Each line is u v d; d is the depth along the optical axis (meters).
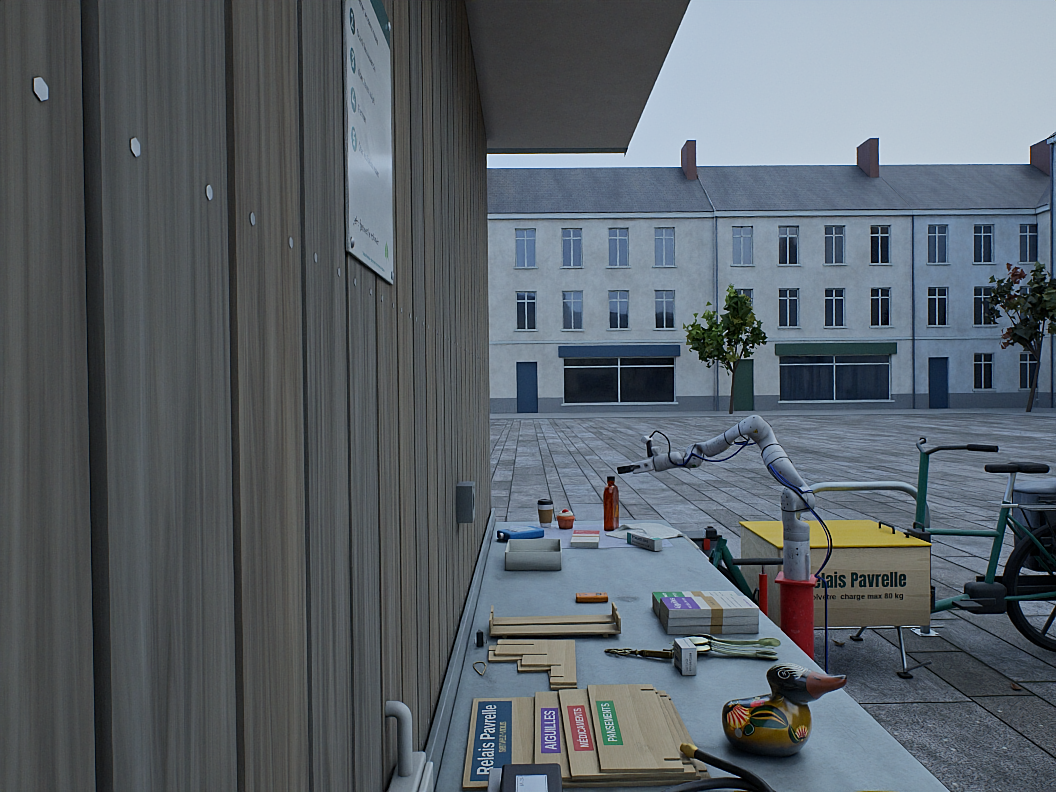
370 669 0.716
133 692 0.287
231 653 0.382
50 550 0.238
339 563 0.602
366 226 0.703
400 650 0.885
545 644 1.612
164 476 0.313
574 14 2.083
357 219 0.665
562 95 2.663
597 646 1.631
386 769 0.790
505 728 1.230
